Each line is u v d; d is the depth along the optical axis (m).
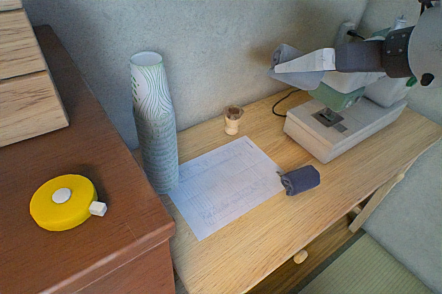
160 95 0.490
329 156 0.747
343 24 0.996
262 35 0.803
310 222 0.646
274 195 0.693
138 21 0.570
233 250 0.585
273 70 0.465
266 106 0.957
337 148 0.744
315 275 1.246
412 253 1.247
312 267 1.275
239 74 0.847
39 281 0.189
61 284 0.190
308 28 0.907
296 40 0.909
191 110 0.820
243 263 0.567
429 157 1.038
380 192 1.193
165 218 0.230
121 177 0.256
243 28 0.745
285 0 0.773
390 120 0.893
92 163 0.266
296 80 0.470
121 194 0.243
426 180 1.078
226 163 0.758
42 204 0.215
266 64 0.893
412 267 1.274
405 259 1.289
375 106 0.854
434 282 1.209
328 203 0.687
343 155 0.812
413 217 1.179
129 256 0.218
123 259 0.215
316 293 1.192
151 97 0.484
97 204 0.222
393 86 0.795
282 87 1.029
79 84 0.356
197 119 0.860
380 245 1.372
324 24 0.945
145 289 0.285
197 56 0.712
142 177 0.258
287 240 0.610
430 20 0.282
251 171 0.743
